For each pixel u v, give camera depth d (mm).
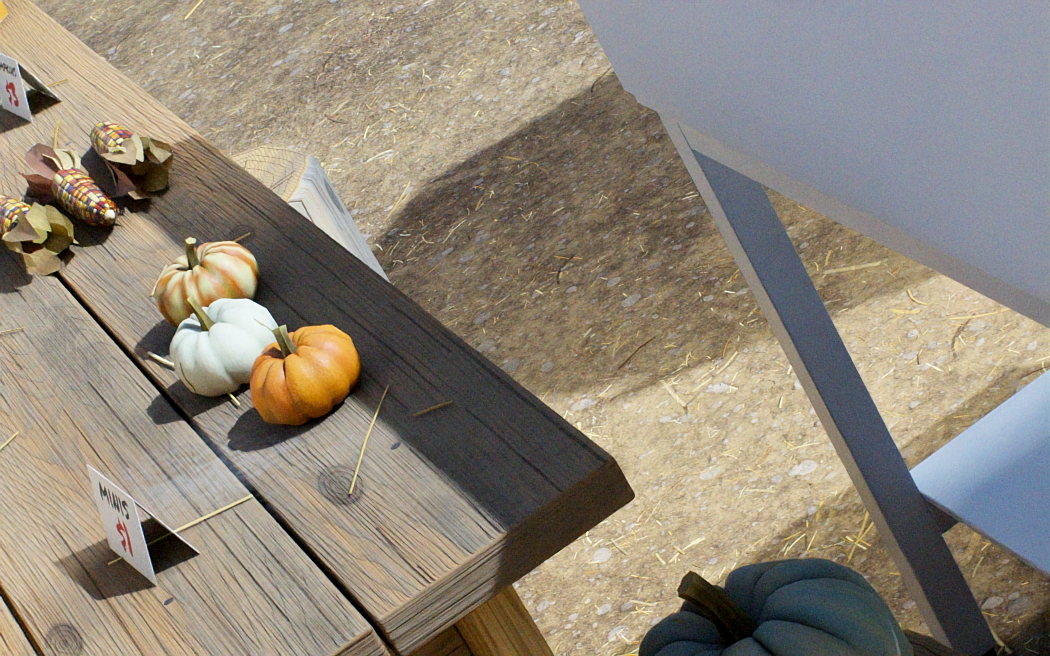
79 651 2373
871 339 4117
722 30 2709
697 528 3929
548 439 2299
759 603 2563
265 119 5905
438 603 2211
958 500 3246
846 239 4385
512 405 2371
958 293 4108
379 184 5367
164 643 2318
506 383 2407
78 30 6970
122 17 6890
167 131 3260
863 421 3245
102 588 2443
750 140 2833
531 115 5301
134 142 3121
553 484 2239
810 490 3876
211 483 2507
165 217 3053
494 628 2333
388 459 2395
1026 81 2165
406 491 2337
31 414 2804
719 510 3940
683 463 4082
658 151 4933
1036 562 3085
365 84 5805
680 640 2571
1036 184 2267
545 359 4518
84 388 2795
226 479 2500
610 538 4011
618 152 5003
